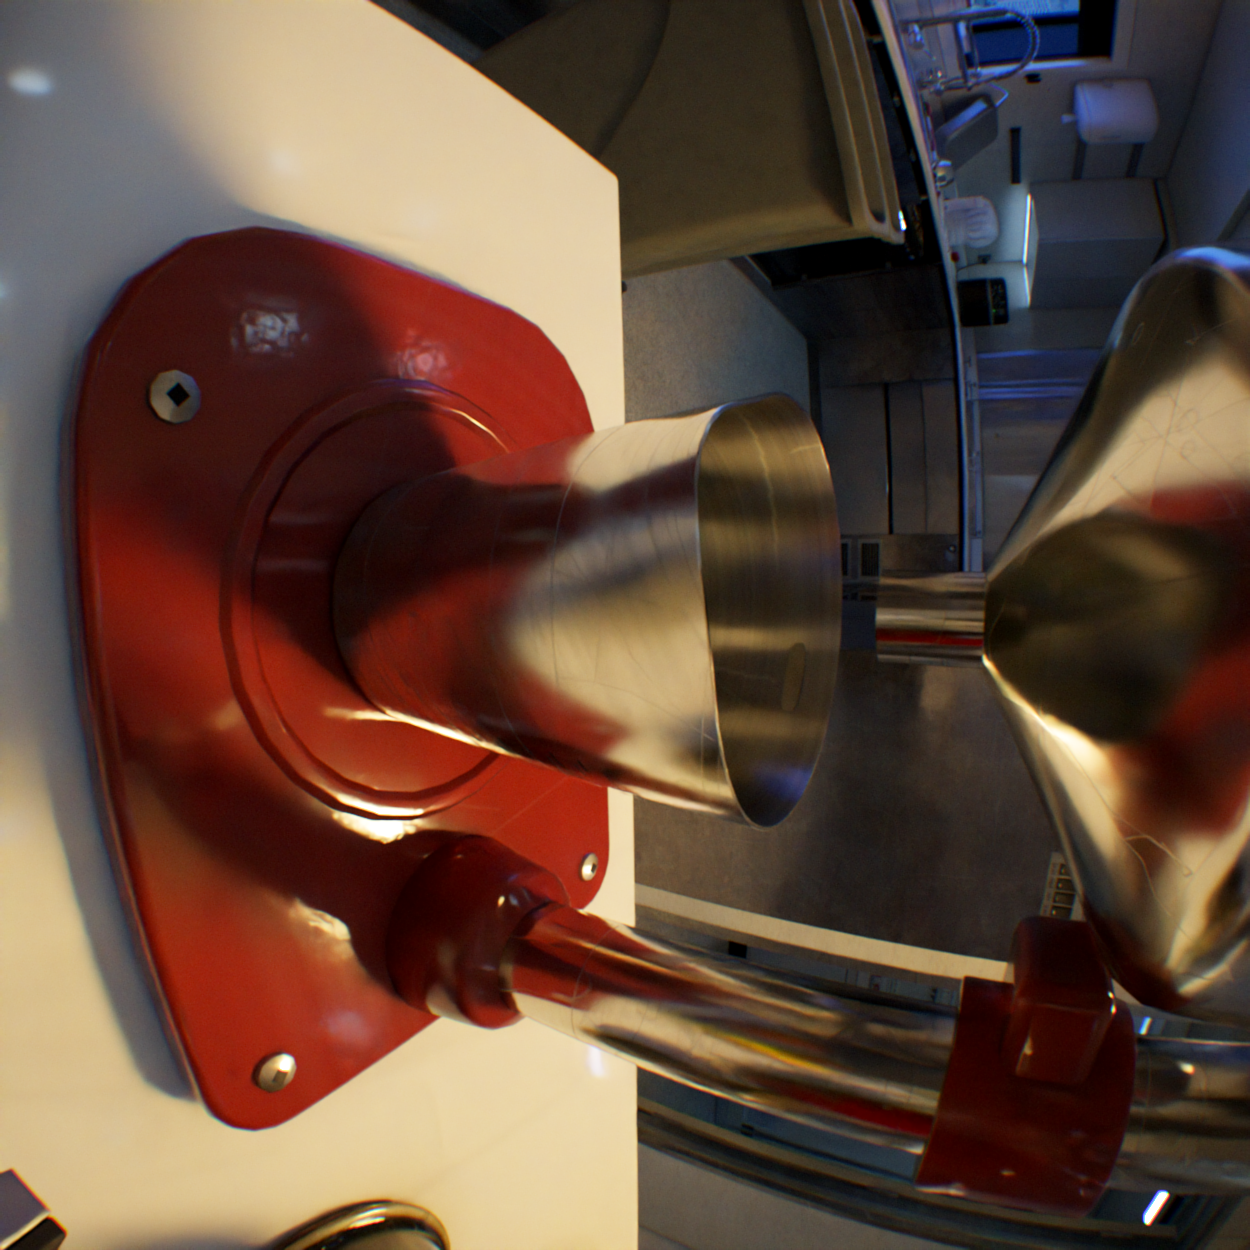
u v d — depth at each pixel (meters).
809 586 0.148
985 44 1.725
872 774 1.337
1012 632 0.080
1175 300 0.052
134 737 0.100
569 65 0.771
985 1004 0.098
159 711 0.104
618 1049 0.128
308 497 0.130
